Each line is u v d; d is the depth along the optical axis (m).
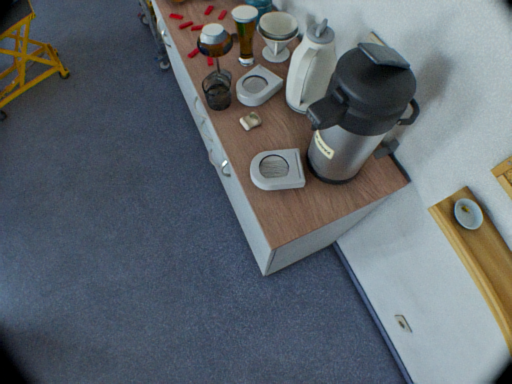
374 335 1.358
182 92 1.895
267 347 1.332
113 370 1.258
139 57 2.198
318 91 0.762
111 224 1.588
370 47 0.422
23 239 1.528
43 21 2.485
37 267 1.461
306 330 1.369
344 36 0.795
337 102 0.497
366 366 1.293
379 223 1.026
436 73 0.559
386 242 1.027
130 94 2.020
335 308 1.417
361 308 1.417
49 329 1.321
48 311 1.361
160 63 2.047
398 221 0.906
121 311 1.385
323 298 1.438
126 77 2.098
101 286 1.435
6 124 1.903
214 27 0.754
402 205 0.855
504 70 0.416
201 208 1.643
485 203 0.561
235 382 1.260
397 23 0.598
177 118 1.926
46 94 2.029
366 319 1.393
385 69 0.469
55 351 1.275
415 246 0.865
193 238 1.564
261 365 1.296
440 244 0.748
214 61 0.952
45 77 1.959
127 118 1.922
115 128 1.884
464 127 0.546
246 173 0.764
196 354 1.310
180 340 1.336
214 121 0.839
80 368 1.250
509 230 0.519
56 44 2.301
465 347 0.768
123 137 1.852
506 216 0.518
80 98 2.006
